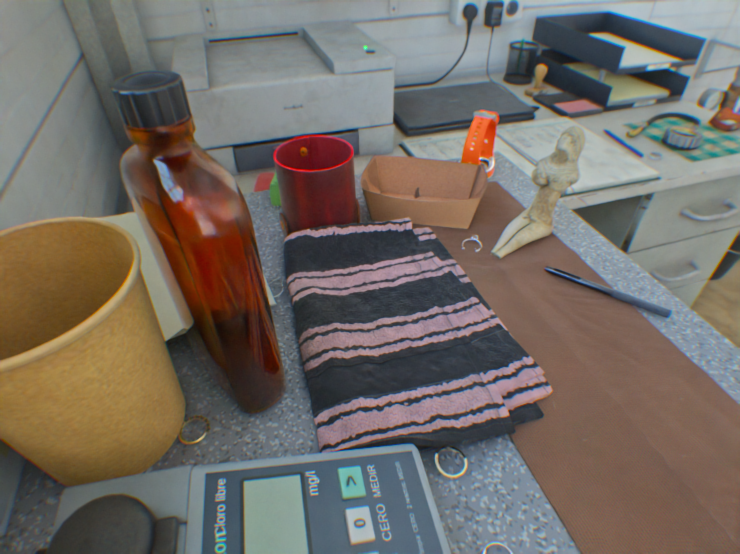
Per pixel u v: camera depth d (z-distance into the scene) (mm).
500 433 287
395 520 231
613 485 272
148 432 269
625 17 1266
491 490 273
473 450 292
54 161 685
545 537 252
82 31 933
